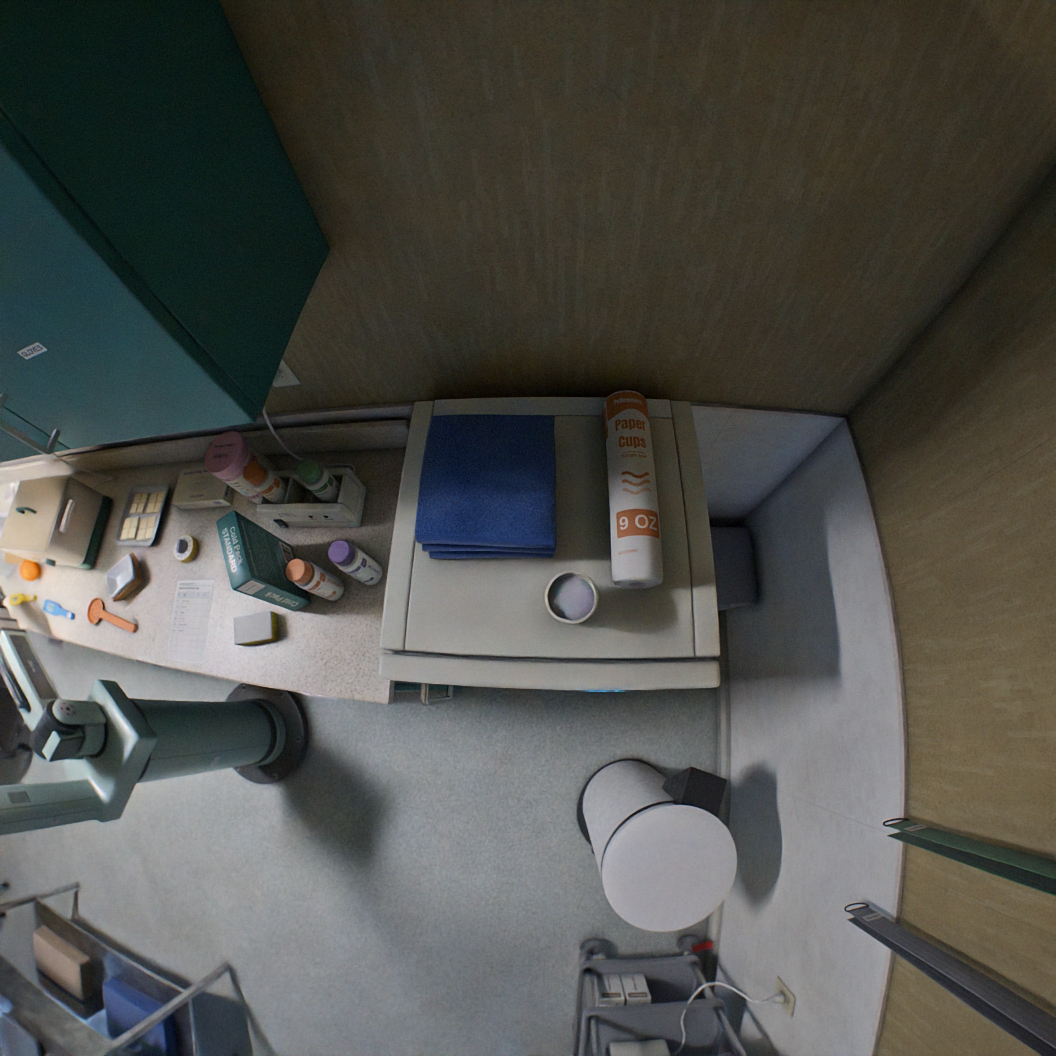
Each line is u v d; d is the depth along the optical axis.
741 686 1.395
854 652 0.797
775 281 0.554
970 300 0.440
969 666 0.479
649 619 0.662
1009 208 0.304
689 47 0.274
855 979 0.499
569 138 0.395
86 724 0.801
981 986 0.233
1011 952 0.240
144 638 0.922
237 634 0.875
